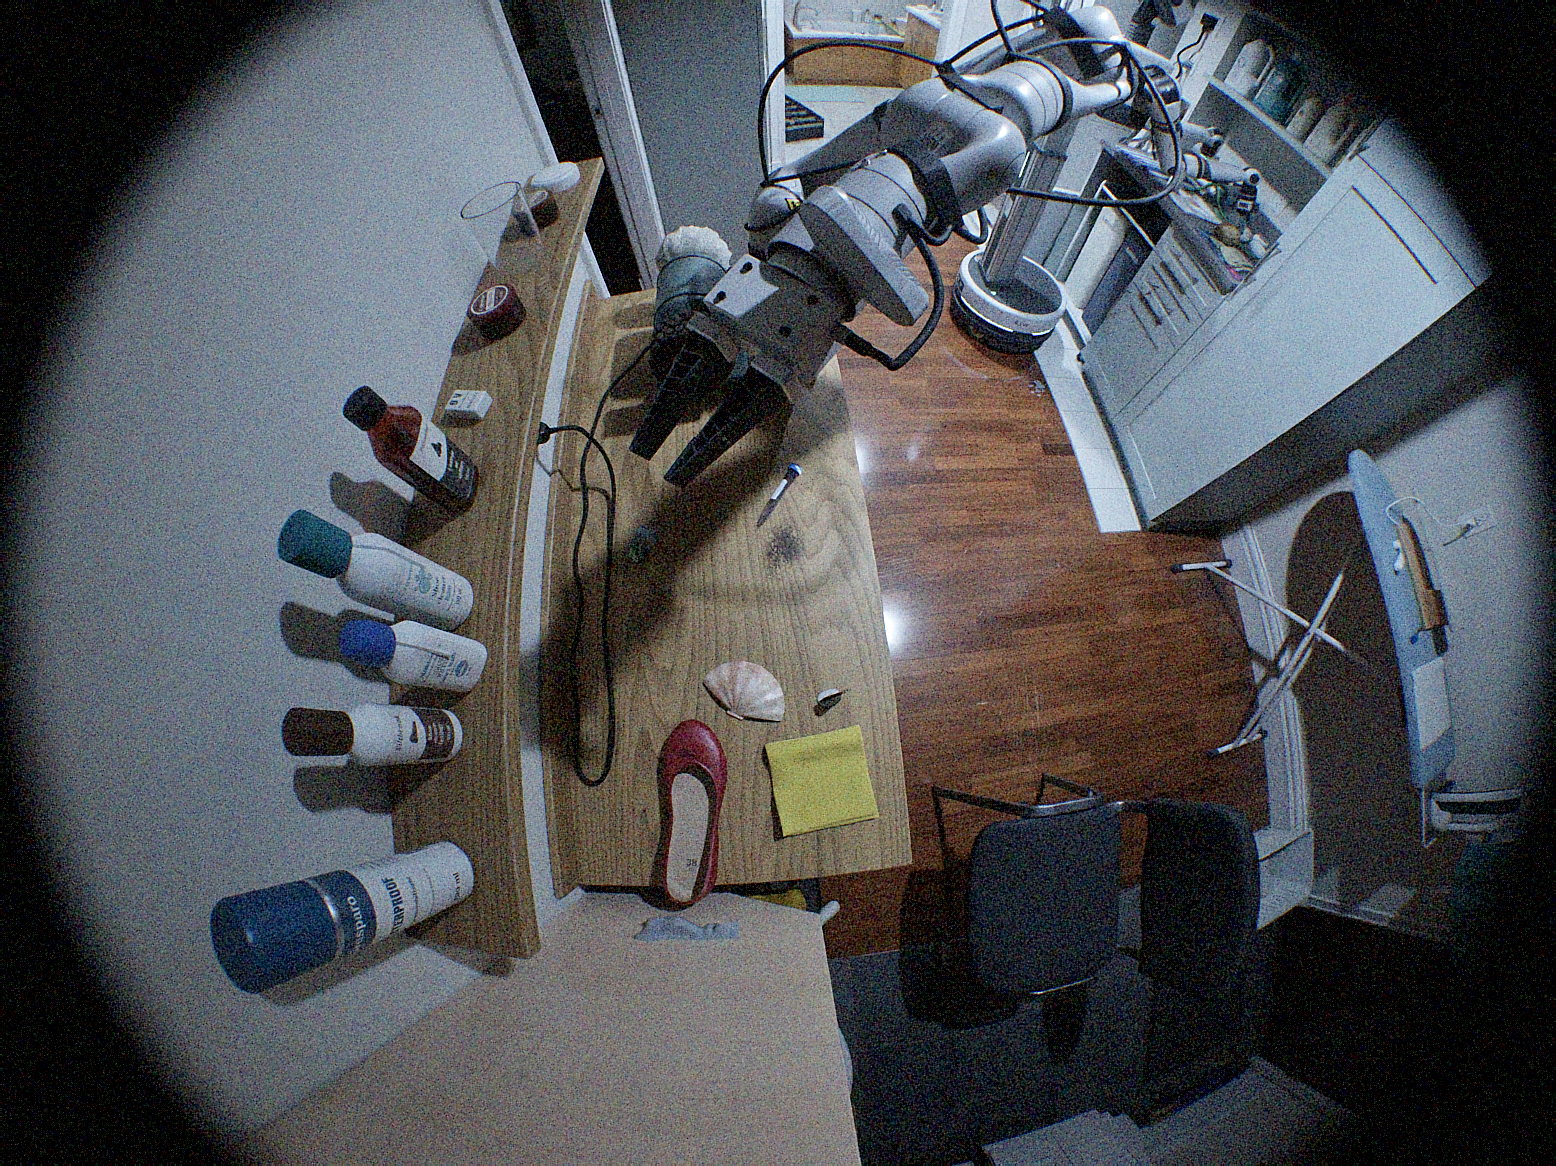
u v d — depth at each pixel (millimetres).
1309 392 743
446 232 364
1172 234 1029
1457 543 550
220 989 104
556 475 678
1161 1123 940
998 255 1490
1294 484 1179
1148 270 1205
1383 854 736
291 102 123
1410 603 645
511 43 352
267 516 207
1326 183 437
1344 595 924
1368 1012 559
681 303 607
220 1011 97
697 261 629
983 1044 1172
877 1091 1140
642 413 771
